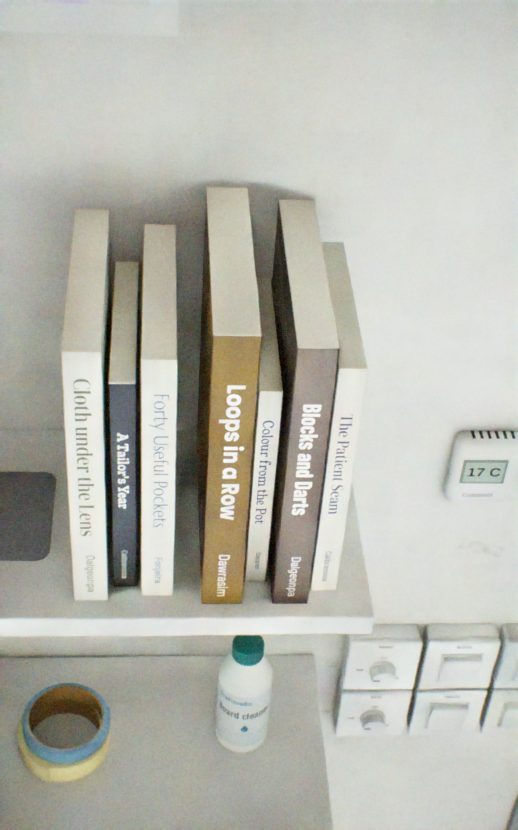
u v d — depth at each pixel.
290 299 0.931
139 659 1.429
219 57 0.973
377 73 0.990
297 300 0.925
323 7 0.952
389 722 1.501
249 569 1.063
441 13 0.962
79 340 0.887
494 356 1.185
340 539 1.032
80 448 0.936
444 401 1.217
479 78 0.999
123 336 0.960
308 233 0.995
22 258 1.080
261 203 1.060
